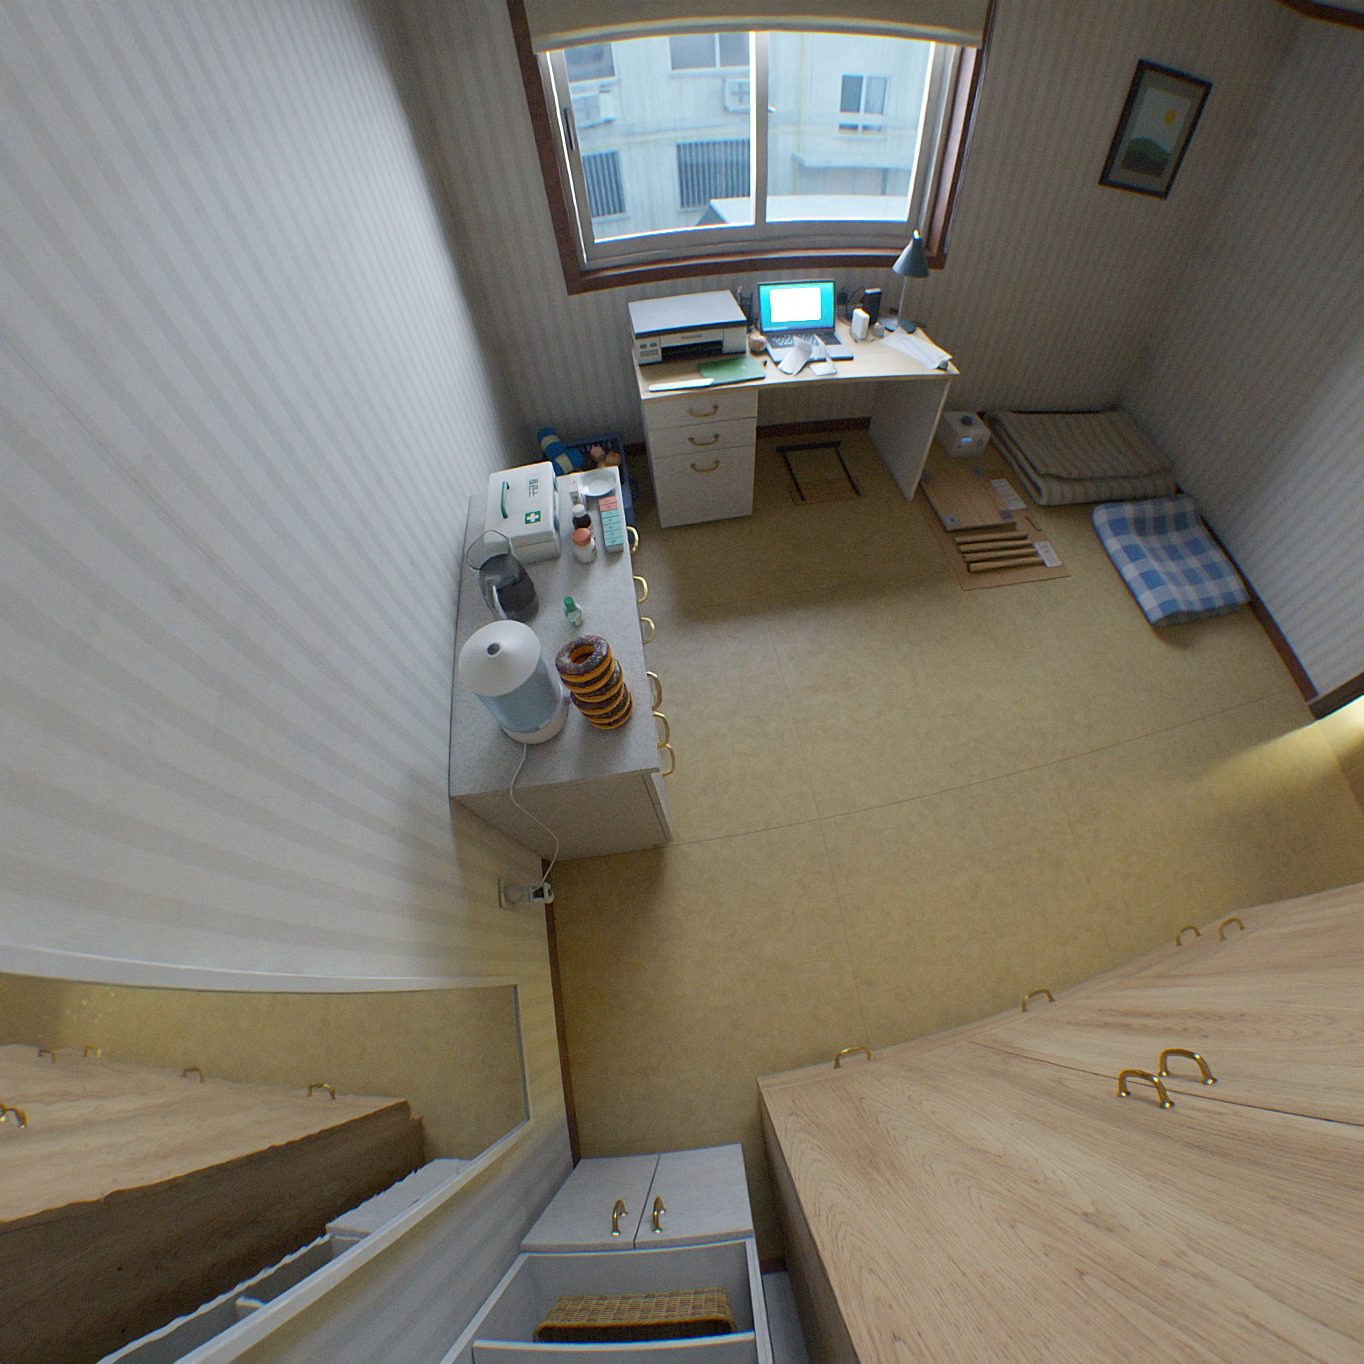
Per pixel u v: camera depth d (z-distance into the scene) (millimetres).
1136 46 978
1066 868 1543
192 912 397
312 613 698
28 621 277
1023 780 1710
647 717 1125
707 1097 1348
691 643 2095
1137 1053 653
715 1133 1293
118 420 364
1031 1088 699
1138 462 2283
